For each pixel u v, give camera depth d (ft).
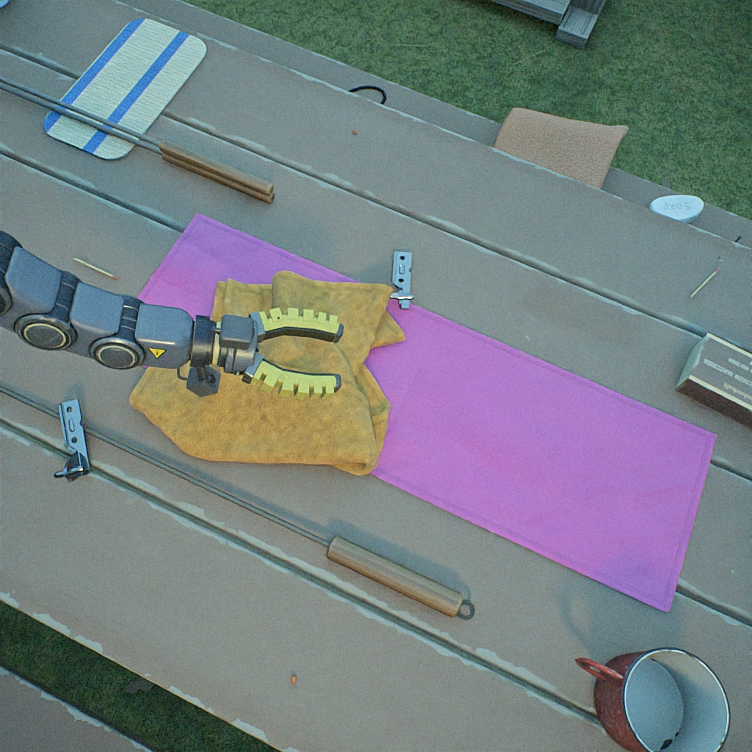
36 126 2.858
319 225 2.726
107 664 4.277
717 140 6.185
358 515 2.279
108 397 2.404
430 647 2.128
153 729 4.148
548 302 2.633
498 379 2.480
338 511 2.282
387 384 2.452
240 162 2.831
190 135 2.875
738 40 6.701
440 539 2.260
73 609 2.126
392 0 6.709
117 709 4.182
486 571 2.226
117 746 2.850
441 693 2.078
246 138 2.879
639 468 2.371
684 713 2.067
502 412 2.431
